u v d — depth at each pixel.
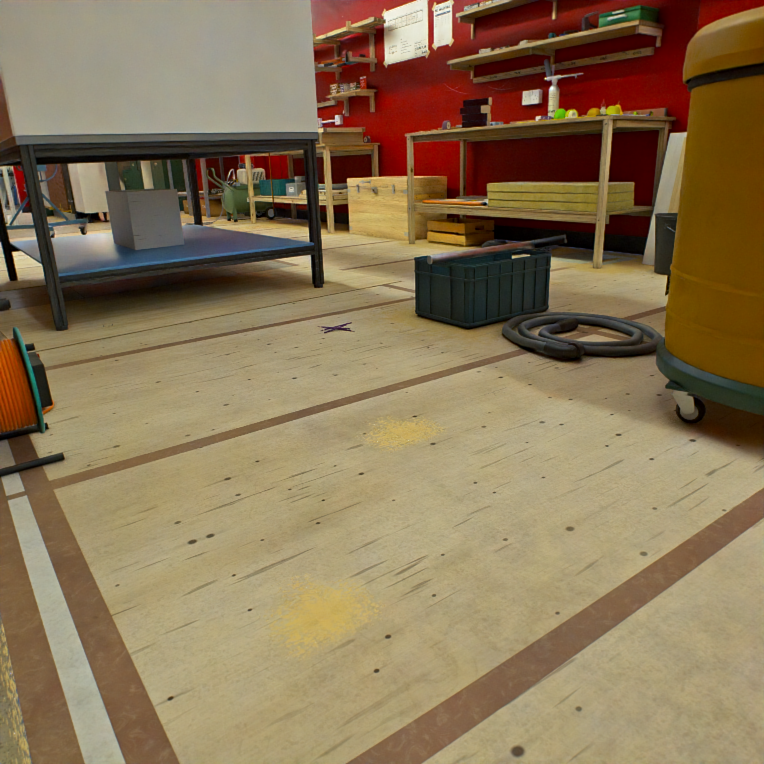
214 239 3.425
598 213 3.378
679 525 1.055
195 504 1.182
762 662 0.763
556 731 0.684
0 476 1.313
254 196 6.903
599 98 3.881
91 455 1.403
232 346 2.219
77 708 0.734
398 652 0.805
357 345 2.173
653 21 3.427
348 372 1.896
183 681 0.771
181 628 0.861
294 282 3.370
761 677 0.741
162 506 1.179
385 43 5.413
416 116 5.302
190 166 4.259
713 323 1.311
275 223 6.943
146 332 2.459
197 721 0.713
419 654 0.801
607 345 1.988
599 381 1.741
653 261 3.507
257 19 2.651
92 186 8.003
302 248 3.077
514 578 0.939
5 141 2.498
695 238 1.338
